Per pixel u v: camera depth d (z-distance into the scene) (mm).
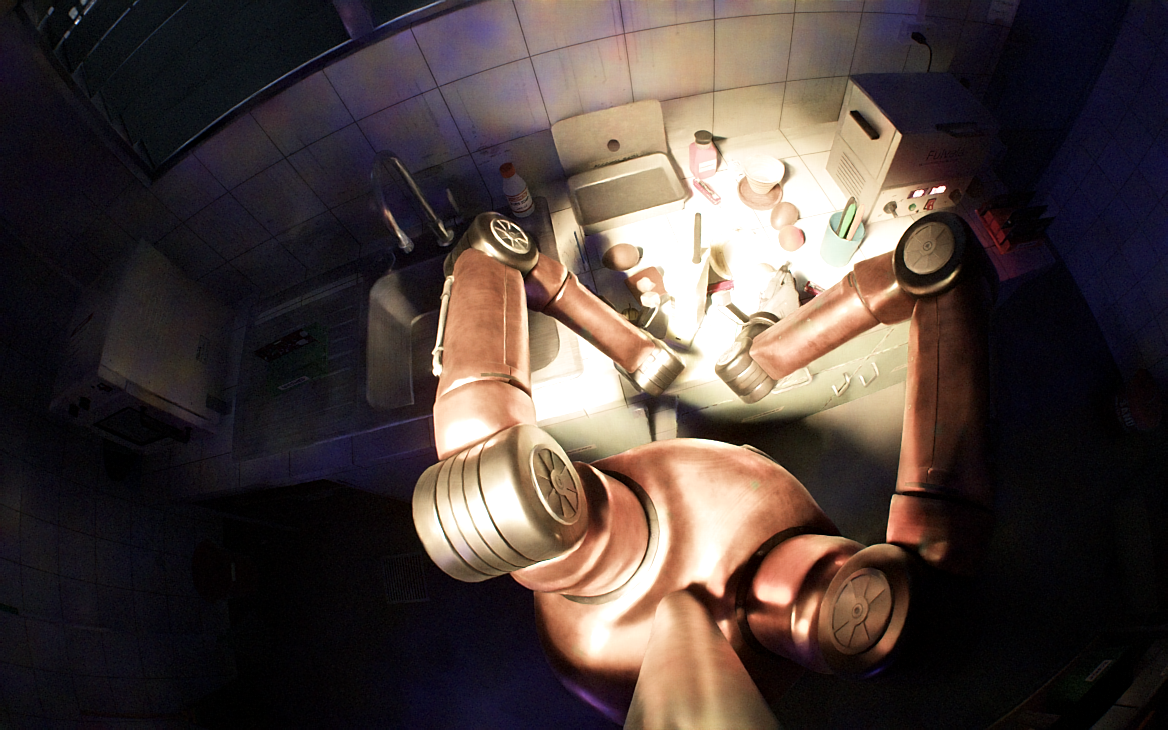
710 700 97
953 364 300
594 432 1040
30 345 798
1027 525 1204
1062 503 1185
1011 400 1434
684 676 124
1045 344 1487
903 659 211
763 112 1053
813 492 1474
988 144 711
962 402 282
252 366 1058
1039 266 813
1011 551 1184
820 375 1080
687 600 337
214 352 1013
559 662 422
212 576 1482
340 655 1425
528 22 744
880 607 246
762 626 367
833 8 776
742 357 570
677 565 439
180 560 1378
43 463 774
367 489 1202
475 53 778
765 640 367
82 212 646
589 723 1237
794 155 1060
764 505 455
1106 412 1223
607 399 863
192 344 929
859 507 1416
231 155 771
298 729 1261
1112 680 561
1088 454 1223
